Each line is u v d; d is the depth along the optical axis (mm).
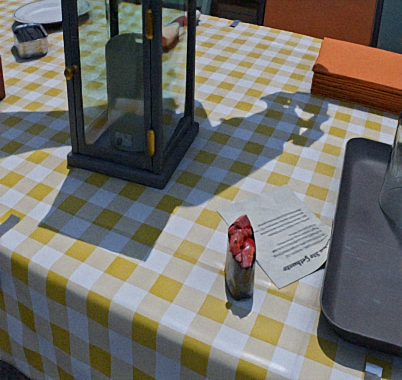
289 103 748
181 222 512
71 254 465
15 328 502
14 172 574
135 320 410
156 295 429
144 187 559
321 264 463
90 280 437
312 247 486
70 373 477
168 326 401
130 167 567
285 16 1473
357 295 432
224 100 745
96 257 465
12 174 570
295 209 535
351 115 727
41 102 726
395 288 439
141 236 492
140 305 417
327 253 470
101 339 435
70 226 500
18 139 637
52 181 562
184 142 616
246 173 589
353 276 451
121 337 421
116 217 514
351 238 495
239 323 408
